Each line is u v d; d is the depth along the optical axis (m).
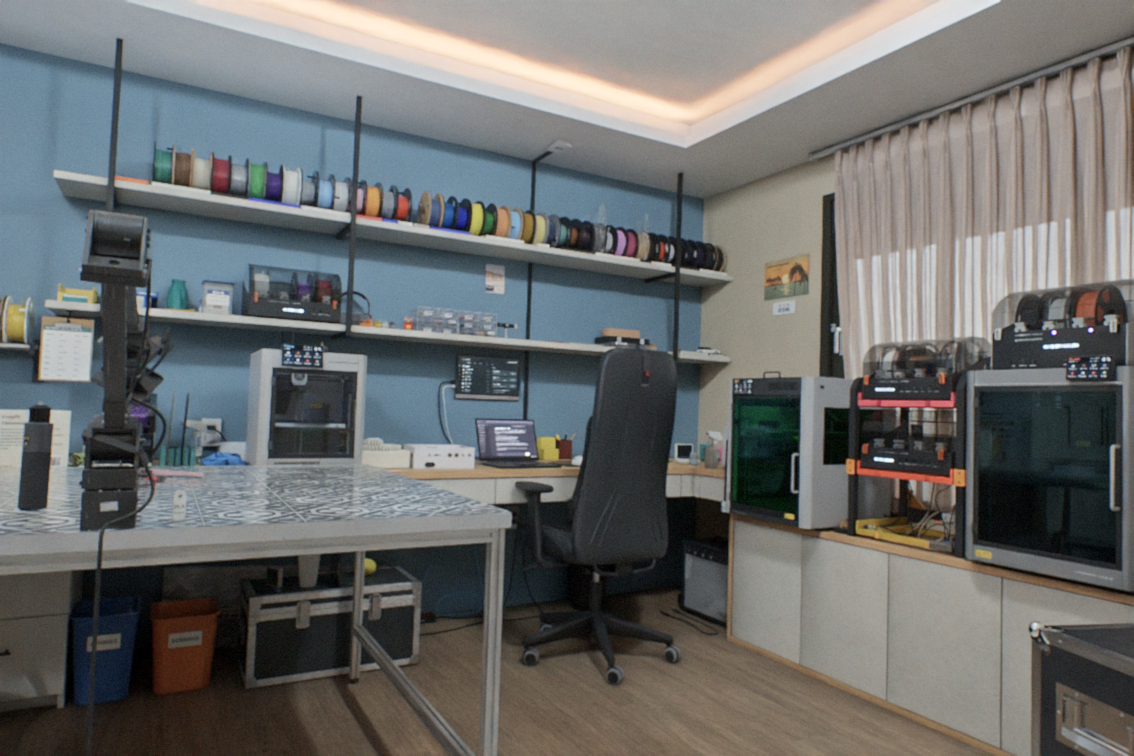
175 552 1.335
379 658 2.378
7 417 2.341
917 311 3.130
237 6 2.802
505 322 3.854
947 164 3.047
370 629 2.829
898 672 2.602
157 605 2.727
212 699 2.520
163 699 2.506
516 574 3.856
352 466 2.668
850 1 2.686
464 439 3.726
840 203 3.518
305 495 1.820
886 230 3.277
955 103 3.028
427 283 3.645
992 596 2.326
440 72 3.037
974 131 2.981
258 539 1.388
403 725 2.367
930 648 2.501
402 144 3.596
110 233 1.181
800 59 3.136
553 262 3.906
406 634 2.899
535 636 2.976
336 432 3.168
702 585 3.713
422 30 2.998
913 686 2.548
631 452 2.895
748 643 3.253
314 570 2.813
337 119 3.442
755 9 2.760
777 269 3.967
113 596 2.959
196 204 2.965
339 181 3.441
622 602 3.969
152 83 3.065
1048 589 2.183
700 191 4.401
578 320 4.078
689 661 3.065
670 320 4.399
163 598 2.988
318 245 3.387
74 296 2.760
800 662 2.991
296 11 2.884
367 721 2.387
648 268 3.983
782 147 3.633
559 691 2.694
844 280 3.472
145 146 3.048
